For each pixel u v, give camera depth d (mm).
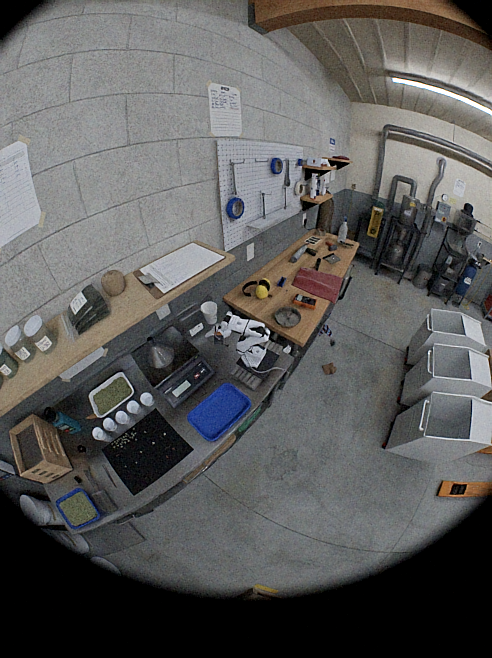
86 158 395
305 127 1315
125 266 653
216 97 646
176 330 873
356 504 439
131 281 623
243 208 1003
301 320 1038
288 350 1558
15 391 167
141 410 587
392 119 1868
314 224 2203
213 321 1020
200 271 664
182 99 545
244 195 1024
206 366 766
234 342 931
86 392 562
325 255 1641
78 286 508
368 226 2811
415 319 1912
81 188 422
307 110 1247
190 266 690
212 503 598
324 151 1784
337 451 903
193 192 790
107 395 591
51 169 313
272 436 1100
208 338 952
